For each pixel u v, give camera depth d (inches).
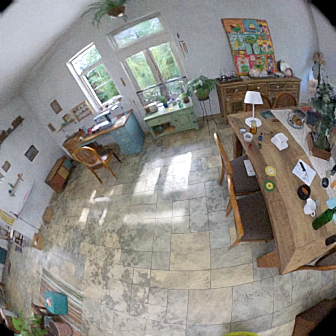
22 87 77.29
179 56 77.50
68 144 128.59
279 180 30.17
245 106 54.90
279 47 50.61
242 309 27.00
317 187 21.92
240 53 64.95
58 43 57.73
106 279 54.63
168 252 57.38
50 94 95.84
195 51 73.15
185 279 45.97
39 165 116.33
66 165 136.51
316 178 23.41
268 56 58.96
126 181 99.47
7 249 100.99
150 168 99.21
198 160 87.88
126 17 48.47
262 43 53.02
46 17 20.24
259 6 28.95
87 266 62.53
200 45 68.96
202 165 84.07
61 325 25.36
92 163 93.13
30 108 102.96
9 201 72.25
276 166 33.13
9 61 27.07
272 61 60.61
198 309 34.16
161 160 100.49
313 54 35.87
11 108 76.66
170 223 67.25
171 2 43.95
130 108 113.20
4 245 98.54
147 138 127.16
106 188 102.67
